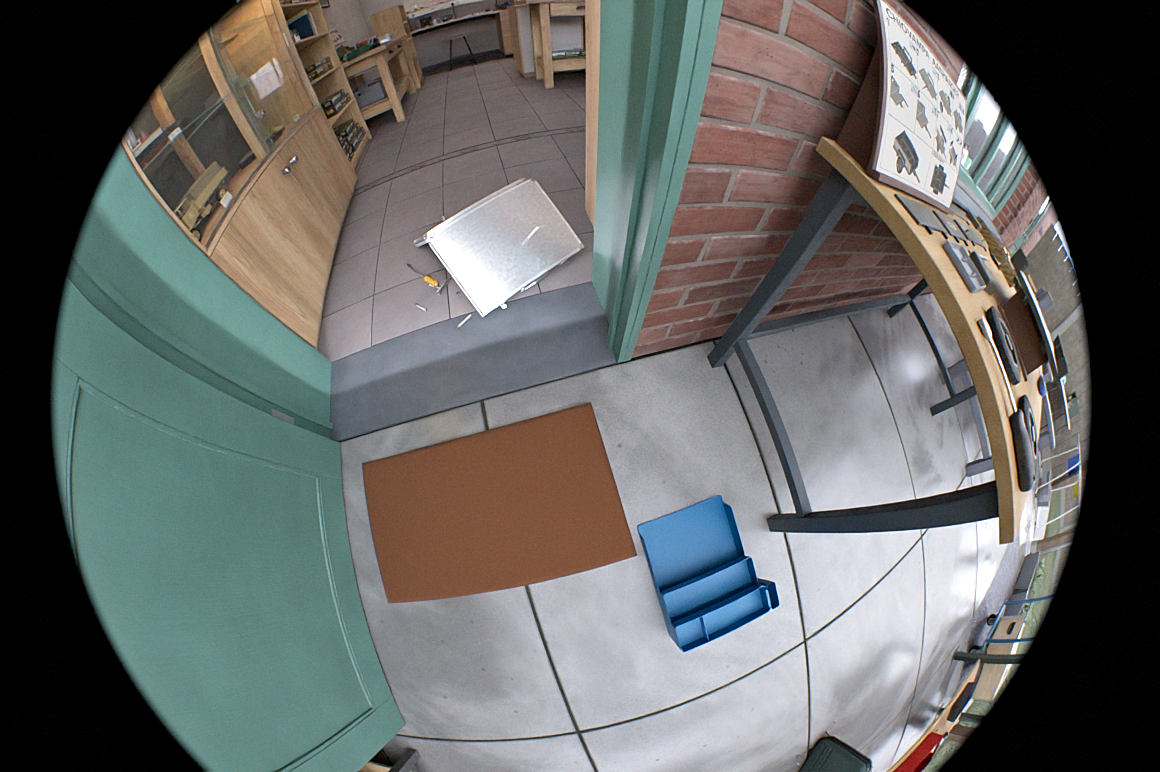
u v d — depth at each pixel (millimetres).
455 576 714
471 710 585
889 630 551
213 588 244
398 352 937
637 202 439
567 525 759
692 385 877
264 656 279
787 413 842
